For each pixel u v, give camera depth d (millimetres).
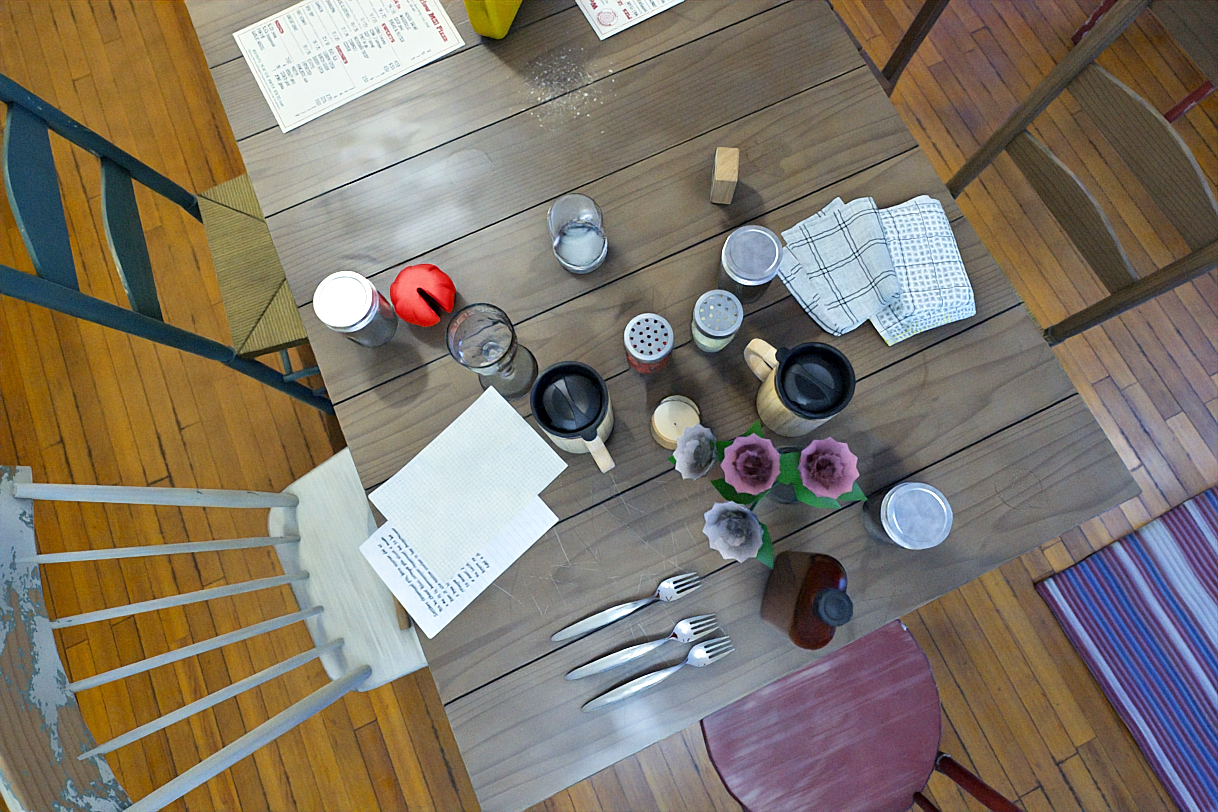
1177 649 1430
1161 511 1504
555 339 832
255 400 1594
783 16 940
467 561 768
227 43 942
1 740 576
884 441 796
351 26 944
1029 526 771
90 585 1498
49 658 651
